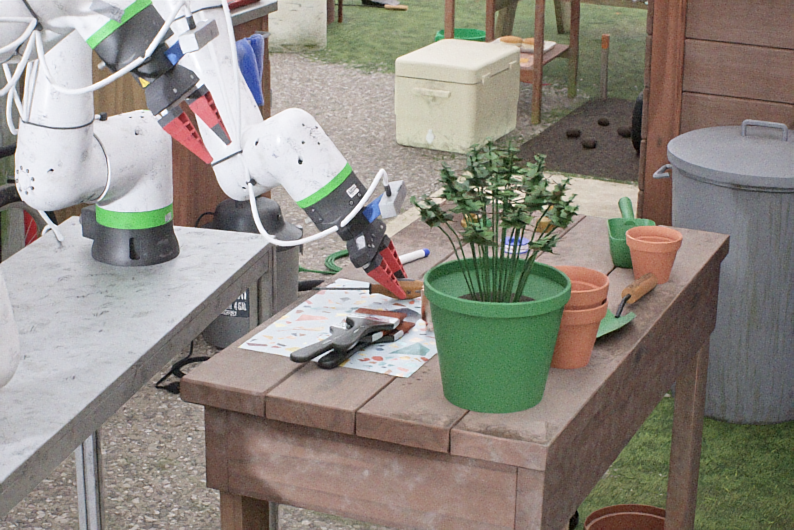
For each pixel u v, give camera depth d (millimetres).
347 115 7702
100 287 2939
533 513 2387
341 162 2778
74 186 2890
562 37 9470
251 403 2499
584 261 3070
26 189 2881
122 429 4475
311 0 8934
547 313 2384
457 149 7101
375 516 2493
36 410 2443
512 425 2392
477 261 2532
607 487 4189
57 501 4073
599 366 2601
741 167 4313
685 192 4457
